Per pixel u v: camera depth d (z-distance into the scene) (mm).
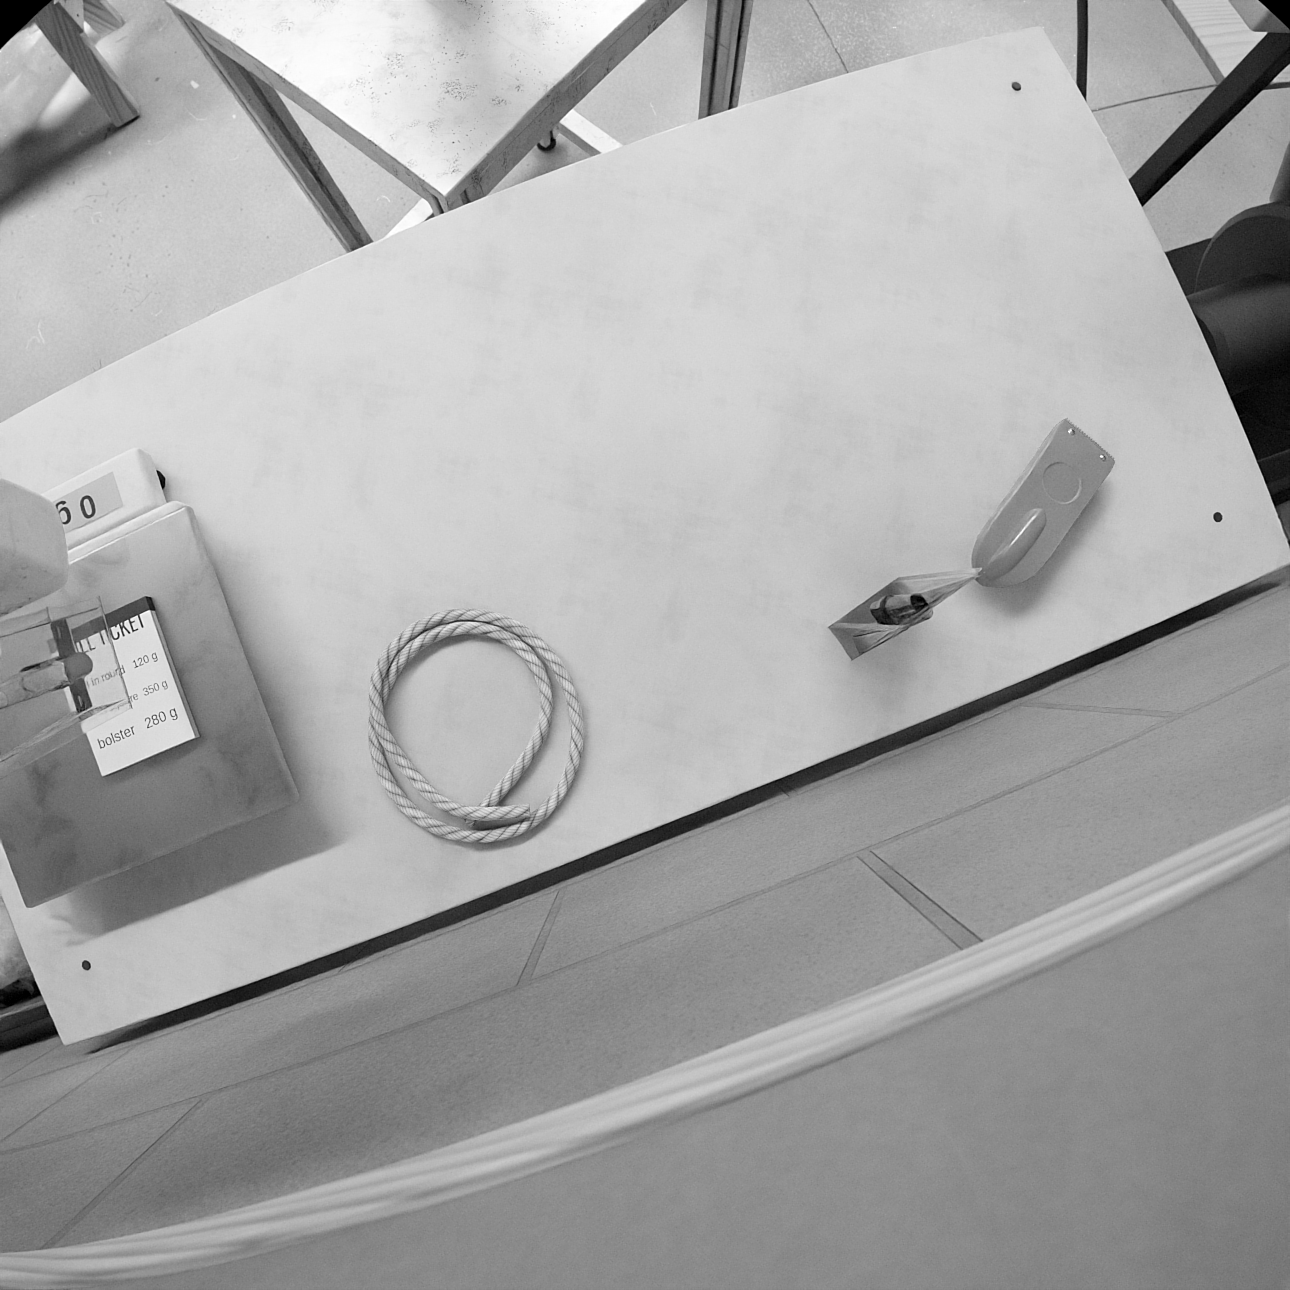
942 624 635
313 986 612
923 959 277
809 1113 193
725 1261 151
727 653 635
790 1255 146
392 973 560
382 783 624
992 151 638
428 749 634
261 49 676
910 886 350
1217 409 636
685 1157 194
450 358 637
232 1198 282
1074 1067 168
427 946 605
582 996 374
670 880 522
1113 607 635
